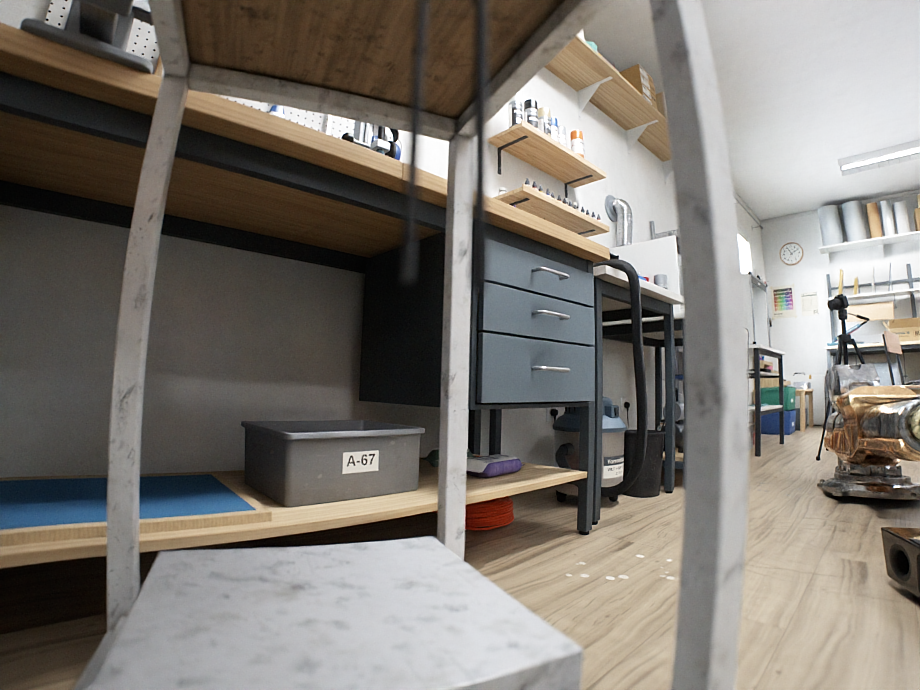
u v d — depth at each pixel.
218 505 0.766
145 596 0.345
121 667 0.248
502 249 1.139
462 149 0.731
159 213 0.540
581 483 1.365
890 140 3.445
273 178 0.794
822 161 3.954
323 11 0.496
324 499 0.910
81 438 0.967
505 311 1.127
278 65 0.593
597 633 0.747
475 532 1.371
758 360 2.828
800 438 3.627
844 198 4.697
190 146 0.691
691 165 0.311
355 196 0.900
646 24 2.566
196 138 0.698
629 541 1.261
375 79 0.633
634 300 1.464
